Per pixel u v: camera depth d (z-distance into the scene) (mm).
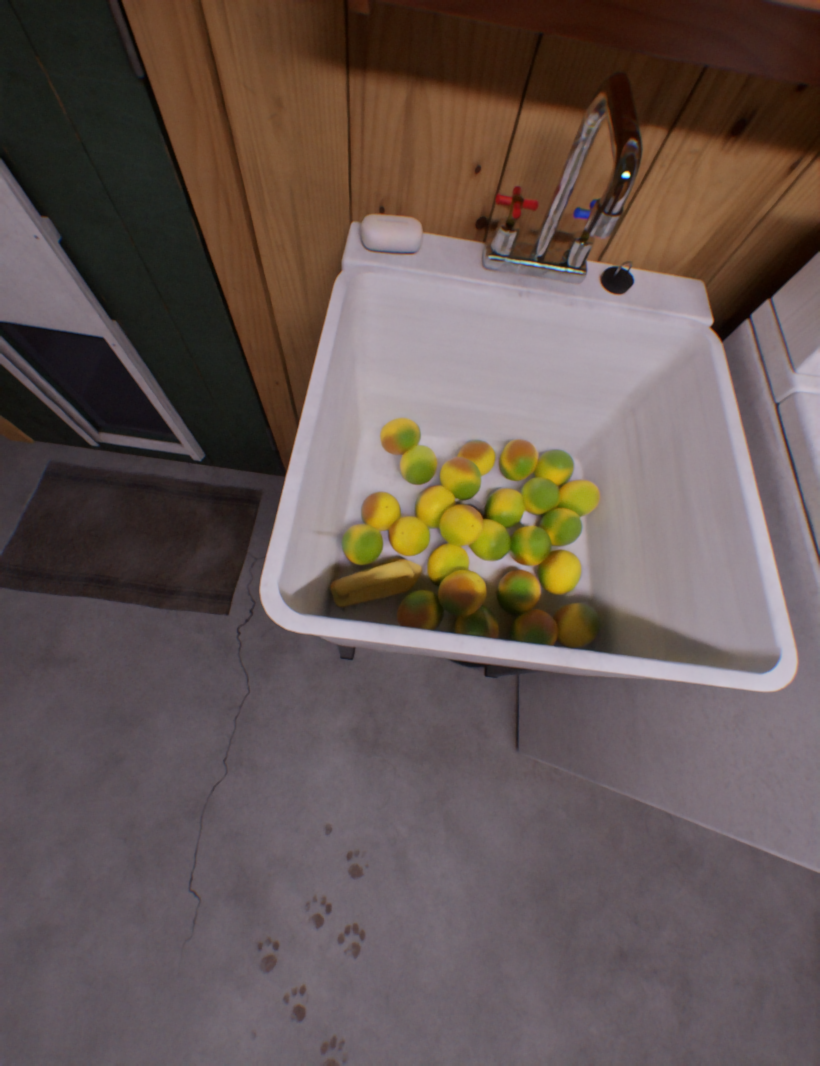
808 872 1093
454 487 717
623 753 674
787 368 479
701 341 567
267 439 1164
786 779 417
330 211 596
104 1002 883
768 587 429
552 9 392
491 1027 924
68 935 917
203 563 1245
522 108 472
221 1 422
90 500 1284
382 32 429
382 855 1022
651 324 567
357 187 564
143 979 902
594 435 781
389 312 594
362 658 1189
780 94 438
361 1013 913
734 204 533
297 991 917
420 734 1130
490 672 1157
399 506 707
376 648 633
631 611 628
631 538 655
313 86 474
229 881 977
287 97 485
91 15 433
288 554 404
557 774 1125
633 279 570
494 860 1040
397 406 770
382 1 400
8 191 583
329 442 536
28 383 999
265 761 1073
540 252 547
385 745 1112
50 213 634
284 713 1119
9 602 1158
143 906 946
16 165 577
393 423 761
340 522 706
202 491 1326
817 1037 970
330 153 531
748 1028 965
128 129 522
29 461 1317
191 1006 893
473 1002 937
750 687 388
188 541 1265
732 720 486
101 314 780
